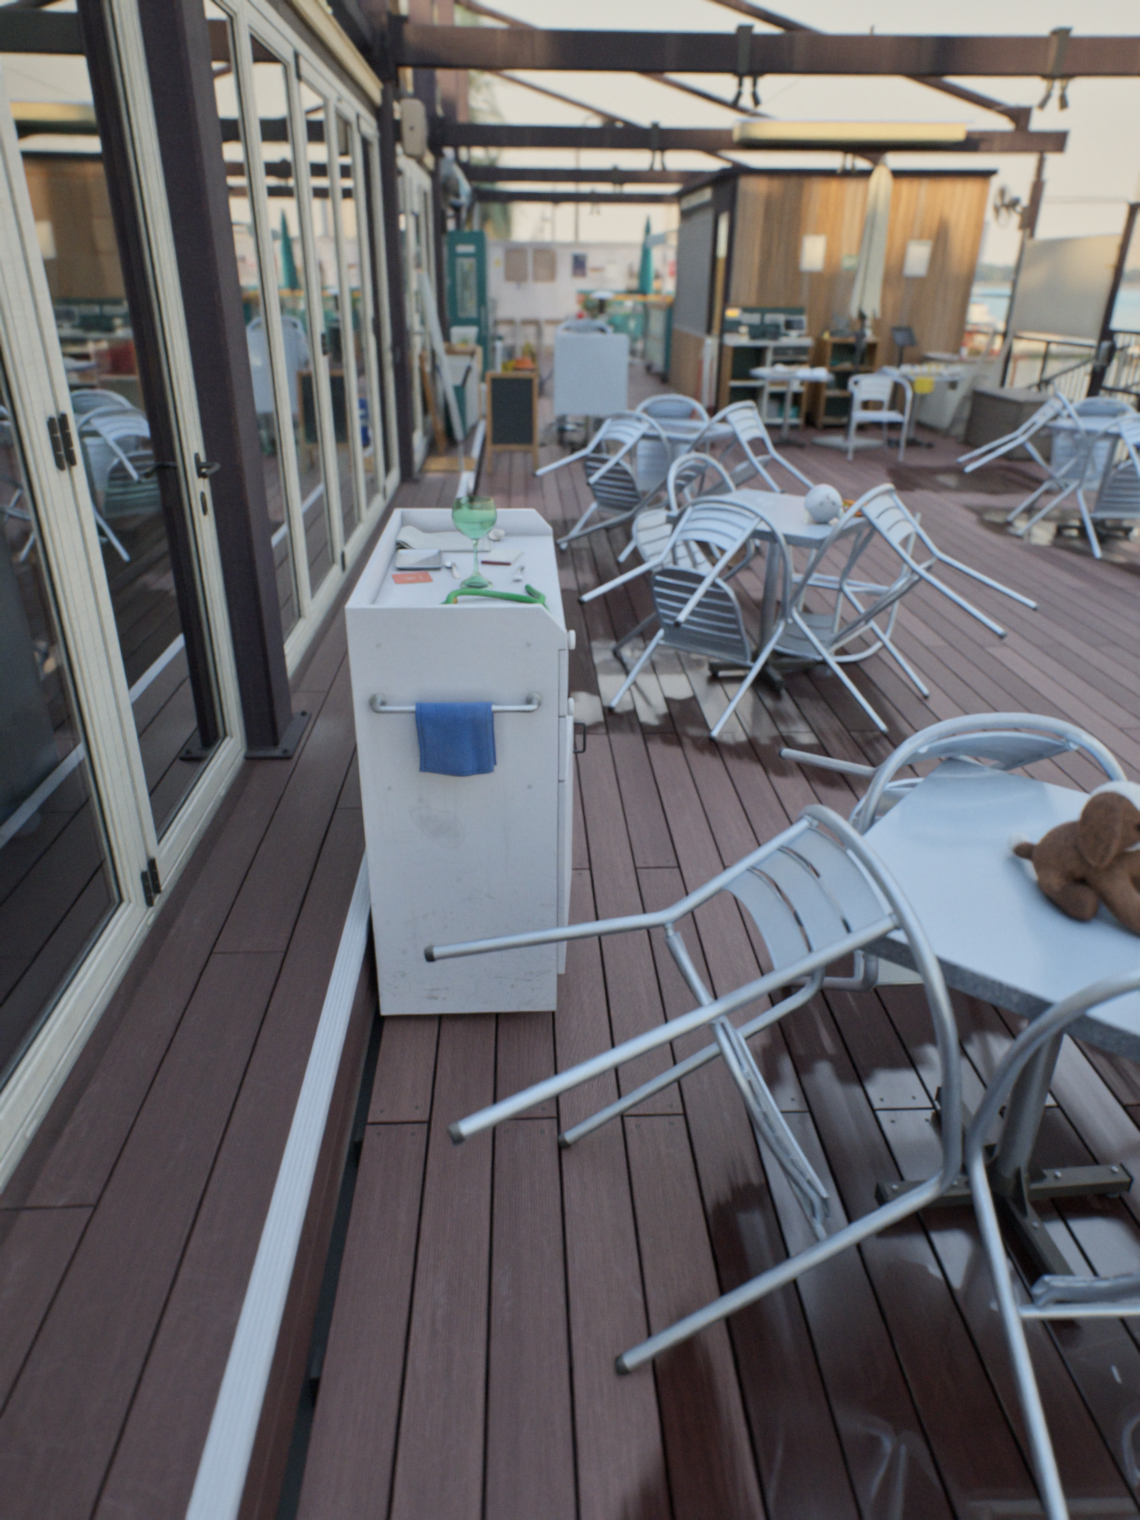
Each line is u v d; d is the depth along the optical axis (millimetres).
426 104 10032
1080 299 9786
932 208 11370
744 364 11951
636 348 20504
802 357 11520
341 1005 2058
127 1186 1656
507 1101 1438
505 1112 1429
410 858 2231
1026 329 10813
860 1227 1634
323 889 2449
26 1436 1309
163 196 2466
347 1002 2067
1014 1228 1906
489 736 2043
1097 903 1623
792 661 4598
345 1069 2057
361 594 2074
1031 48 6378
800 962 1512
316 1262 1762
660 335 16729
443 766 2065
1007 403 9973
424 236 9584
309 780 2973
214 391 2683
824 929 1548
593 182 14373
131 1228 1585
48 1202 1628
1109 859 1513
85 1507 1236
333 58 4840
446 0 13359
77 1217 1603
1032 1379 1474
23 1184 1660
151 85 2393
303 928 2303
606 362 9612
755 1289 1644
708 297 12517
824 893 1592
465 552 2652
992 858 1744
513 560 2568
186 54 2378
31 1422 1324
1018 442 6915
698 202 13110
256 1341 1419
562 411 9819
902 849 1768
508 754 2132
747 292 11643
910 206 11351
